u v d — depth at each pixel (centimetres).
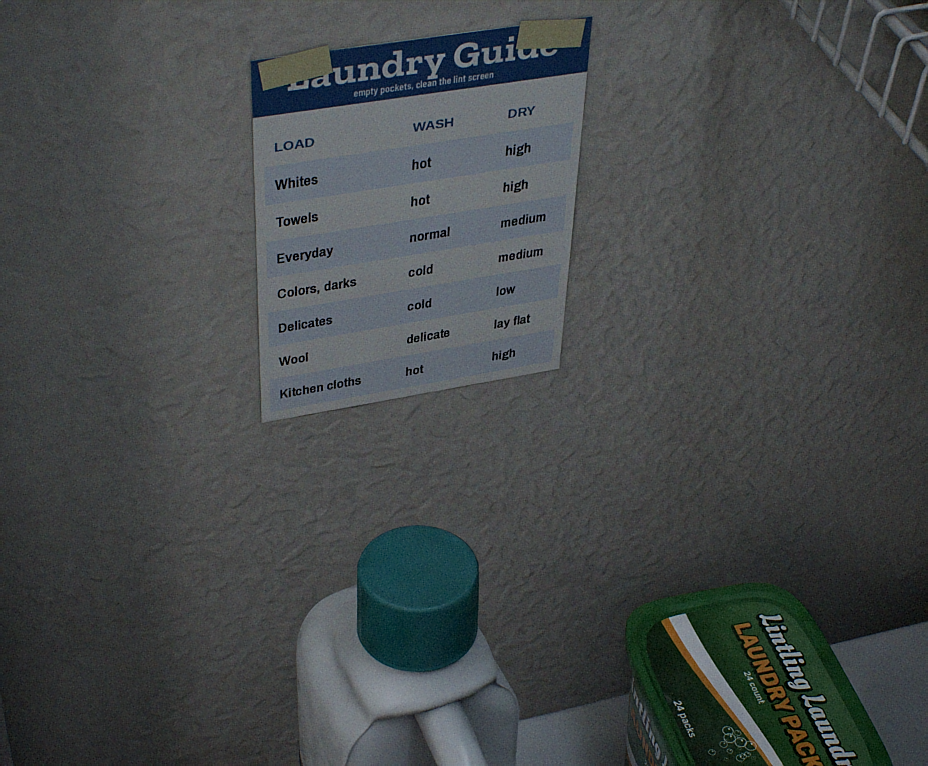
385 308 121.8
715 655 112.1
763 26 117.9
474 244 121.0
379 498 132.1
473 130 115.6
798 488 145.7
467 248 121.0
